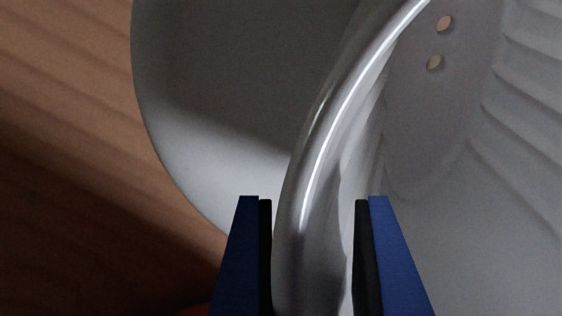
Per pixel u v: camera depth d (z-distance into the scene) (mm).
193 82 251
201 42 248
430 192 272
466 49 263
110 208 420
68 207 417
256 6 248
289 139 264
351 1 253
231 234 201
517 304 254
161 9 243
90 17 394
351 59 169
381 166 255
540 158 260
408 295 186
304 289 186
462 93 267
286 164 266
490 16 261
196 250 434
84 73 400
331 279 210
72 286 428
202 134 257
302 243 179
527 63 260
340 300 214
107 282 430
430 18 257
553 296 253
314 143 173
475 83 267
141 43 246
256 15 249
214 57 250
